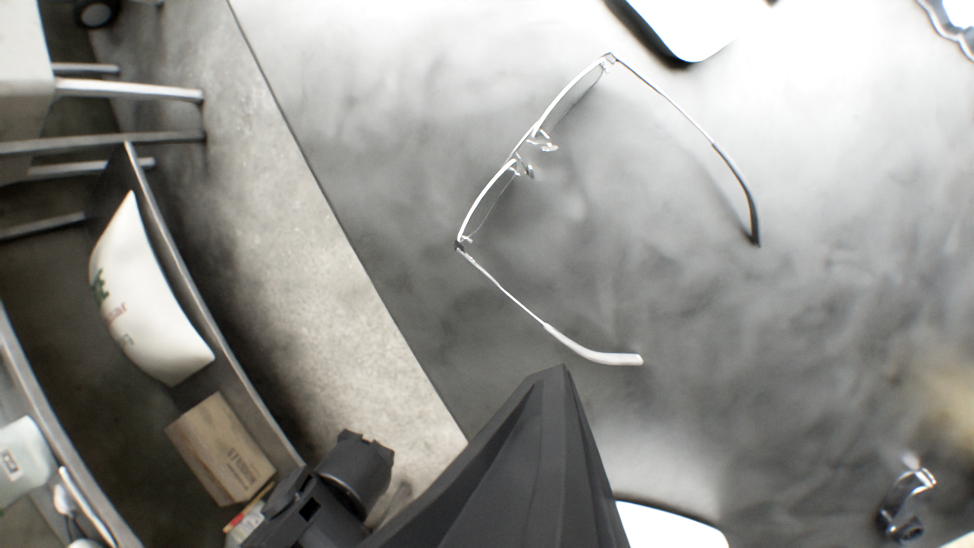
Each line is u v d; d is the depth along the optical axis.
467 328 0.283
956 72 0.132
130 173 0.946
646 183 0.221
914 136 0.155
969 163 0.143
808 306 0.206
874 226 0.179
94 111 1.271
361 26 0.243
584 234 0.240
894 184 0.167
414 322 0.294
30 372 0.536
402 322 0.297
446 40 0.231
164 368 1.002
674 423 0.255
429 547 0.063
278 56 0.267
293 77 0.269
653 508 0.279
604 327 0.253
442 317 0.286
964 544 0.557
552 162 0.234
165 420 1.153
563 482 0.053
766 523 0.252
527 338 0.271
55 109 1.108
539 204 0.244
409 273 0.284
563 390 0.081
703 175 0.209
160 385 1.191
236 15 0.269
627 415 0.264
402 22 0.235
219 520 1.147
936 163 0.153
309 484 0.263
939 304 0.170
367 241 0.287
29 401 0.527
